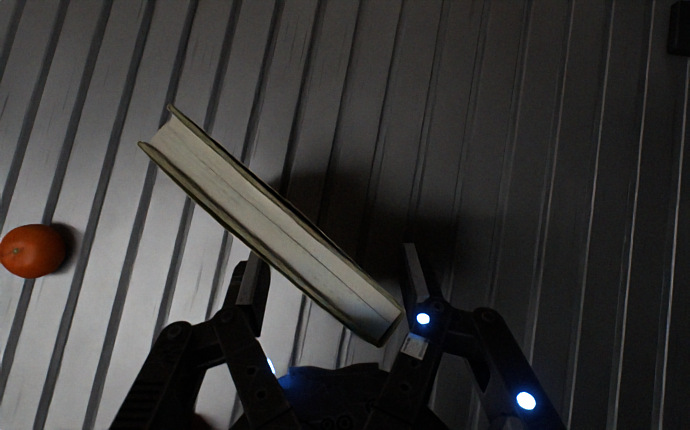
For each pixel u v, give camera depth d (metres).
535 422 0.107
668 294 0.384
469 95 0.401
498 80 0.404
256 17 0.404
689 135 0.402
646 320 0.378
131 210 0.377
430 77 0.402
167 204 0.378
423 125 0.408
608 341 0.375
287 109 0.393
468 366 0.145
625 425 0.366
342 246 0.378
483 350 0.130
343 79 0.399
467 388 0.366
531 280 0.381
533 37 0.410
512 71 0.405
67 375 0.357
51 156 0.381
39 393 0.354
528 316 0.387
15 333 0.365
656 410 0.374
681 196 0.394
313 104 0.395
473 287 0.377
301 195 0.383
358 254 0.390
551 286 0.380
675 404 0.370
